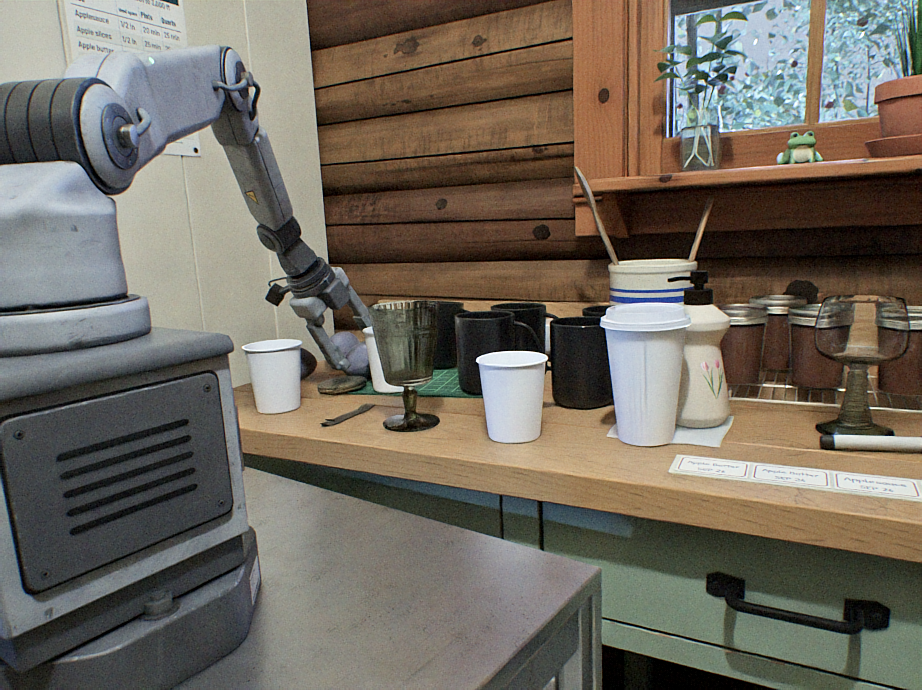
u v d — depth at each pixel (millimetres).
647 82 1167
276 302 1047
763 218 1077
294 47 1396
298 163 1425
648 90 1169
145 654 415
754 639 640
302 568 576
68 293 421
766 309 867
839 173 911
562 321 920
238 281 1298
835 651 607
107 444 396
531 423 754
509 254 1336
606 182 1061
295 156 1416
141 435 412
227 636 462
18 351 403
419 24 1336
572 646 526
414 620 493
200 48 672
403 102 1376
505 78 1261
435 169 1366
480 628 479
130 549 412
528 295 1318
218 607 454
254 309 1338
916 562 536
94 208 436
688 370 765
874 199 1002
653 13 1141
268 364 907
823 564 597
